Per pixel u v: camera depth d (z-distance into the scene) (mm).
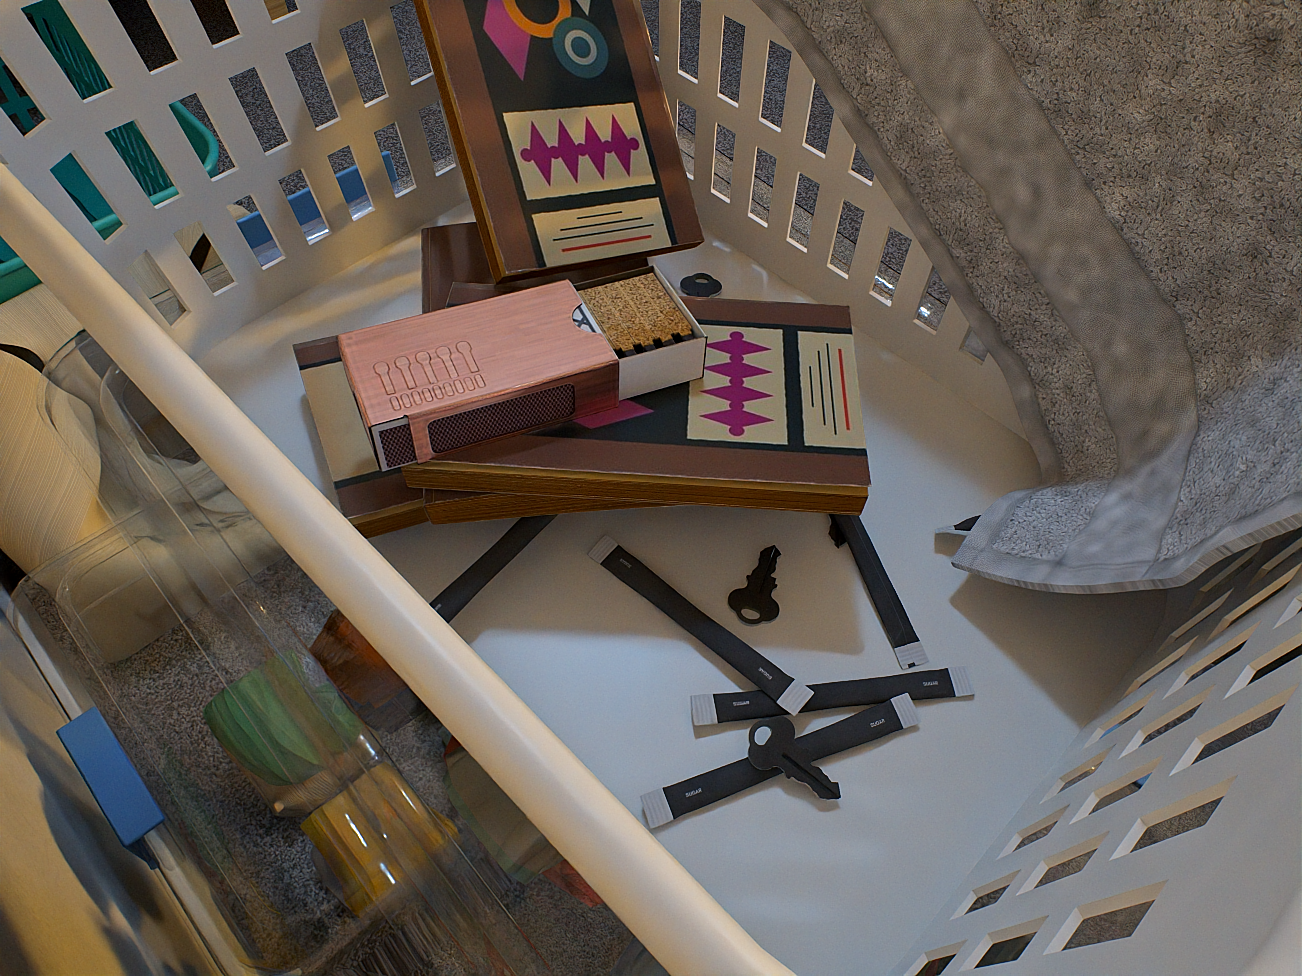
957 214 418
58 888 534
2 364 881
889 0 390
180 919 744
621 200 450
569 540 421
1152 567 334
